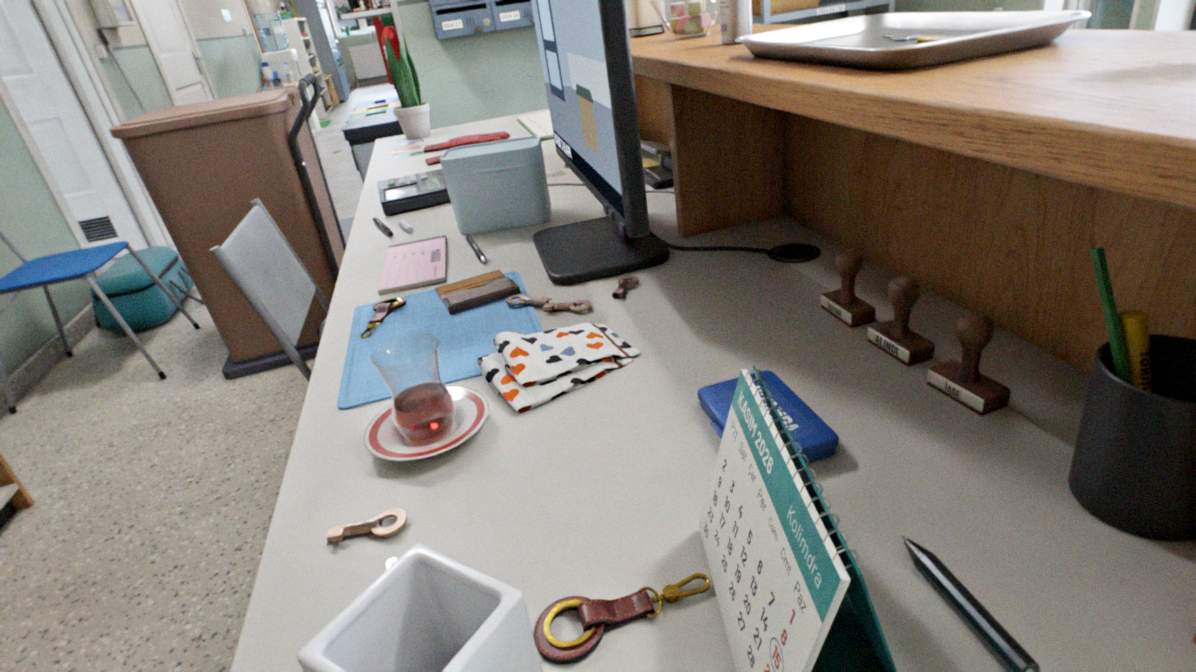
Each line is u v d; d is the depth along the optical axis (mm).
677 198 948
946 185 655
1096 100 354
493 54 3473
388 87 12296
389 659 310
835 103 507
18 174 2823
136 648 1369
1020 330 608
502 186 1078
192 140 2082
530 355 658
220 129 2093
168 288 3022
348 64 13108
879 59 523
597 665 371
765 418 349
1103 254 402
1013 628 358
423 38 3354
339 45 12932
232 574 1523
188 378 2467
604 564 436
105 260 2408
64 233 3047
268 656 406
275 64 7469
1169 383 419
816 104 532
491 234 1099
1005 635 341
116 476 1947
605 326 737
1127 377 398
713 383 611
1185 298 460
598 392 623
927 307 685
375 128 3508
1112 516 405
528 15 3195
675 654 371
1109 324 402
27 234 2786
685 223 954
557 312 793
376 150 1975
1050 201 546
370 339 789
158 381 2478
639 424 569
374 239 1162
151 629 1409
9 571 1634
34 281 2283
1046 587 378
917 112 424
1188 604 357
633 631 388
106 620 1448
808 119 868
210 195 2165
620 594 413
